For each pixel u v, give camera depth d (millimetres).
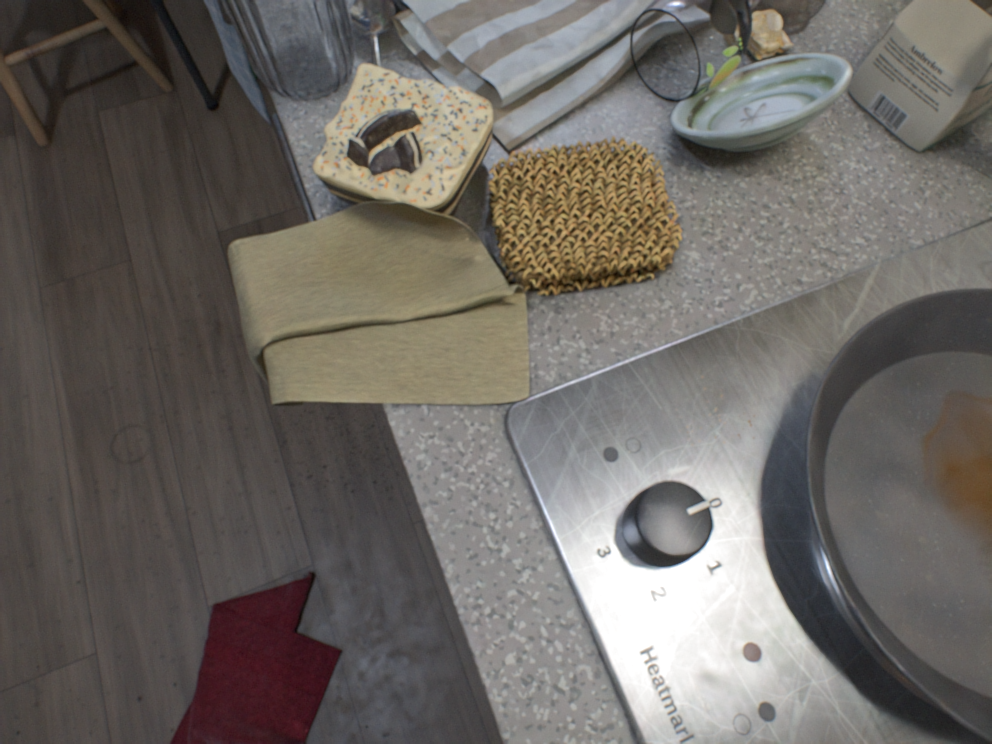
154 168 1497
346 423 1268
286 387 325
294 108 397
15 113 1552
